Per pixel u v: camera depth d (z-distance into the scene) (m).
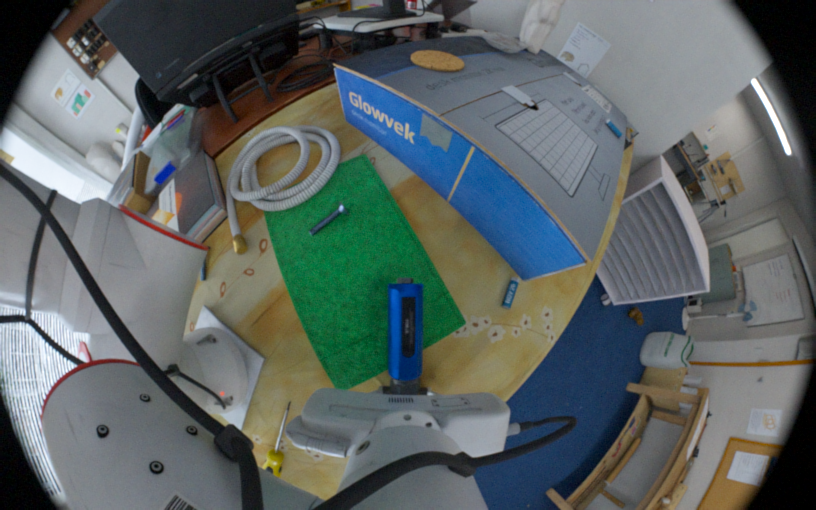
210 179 0.266
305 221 0.289
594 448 0.749
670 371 0.621
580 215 0.165
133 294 0.067
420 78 0.207
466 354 0.257
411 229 0.292
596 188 0.179
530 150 0.182
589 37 0.326
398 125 0.250
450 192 0.283
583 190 0.175
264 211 0.291
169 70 0.129
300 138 0.301
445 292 0.273
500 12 0.527
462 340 0.261
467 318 0.269
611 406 0.840
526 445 0.064
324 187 0.304
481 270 0.286
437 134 0.212
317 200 0.298
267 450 0.199
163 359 0.094
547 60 0.305
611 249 0.863
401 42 0.472
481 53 0.256
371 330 0.257
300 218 0.290
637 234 0.616
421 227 0.297
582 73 0.515
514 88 0.217
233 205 0.284
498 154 0.175
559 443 0.793
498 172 0.187
